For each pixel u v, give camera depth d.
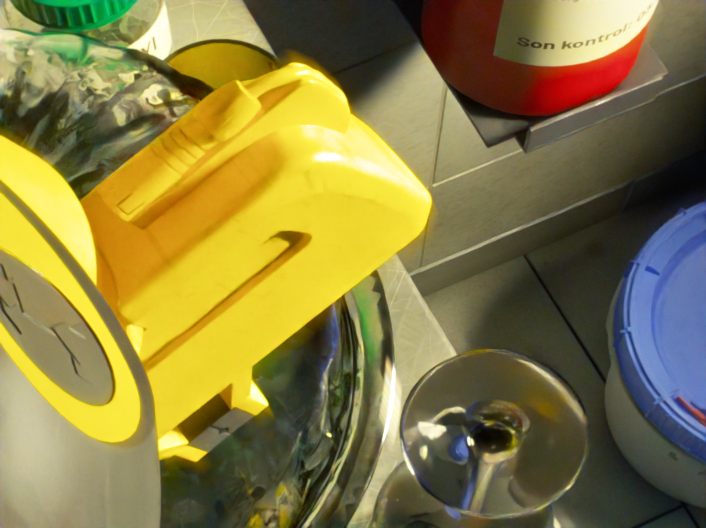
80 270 0.277
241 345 0.441
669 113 1.658
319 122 0.403
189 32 0.943
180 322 0.420
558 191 1.720
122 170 0.384
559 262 1.844
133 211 0.386
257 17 1.131
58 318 0.255
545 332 1.807
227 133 0.382
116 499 0.237
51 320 0.252
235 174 0.392
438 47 1.081
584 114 1.079
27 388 0.225
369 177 0.410
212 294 0.417
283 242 0.416
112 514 0.236
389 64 1.284
